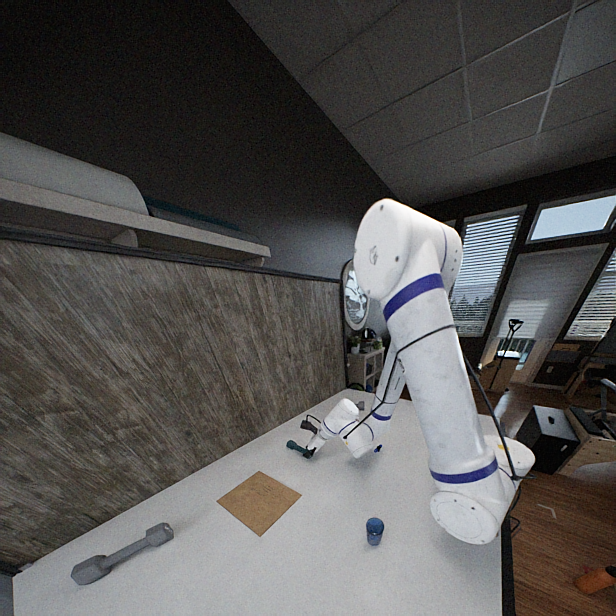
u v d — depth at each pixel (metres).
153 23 0.896
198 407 0.858
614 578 0.969
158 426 0.762
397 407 1.466
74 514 0.646
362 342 3.359
